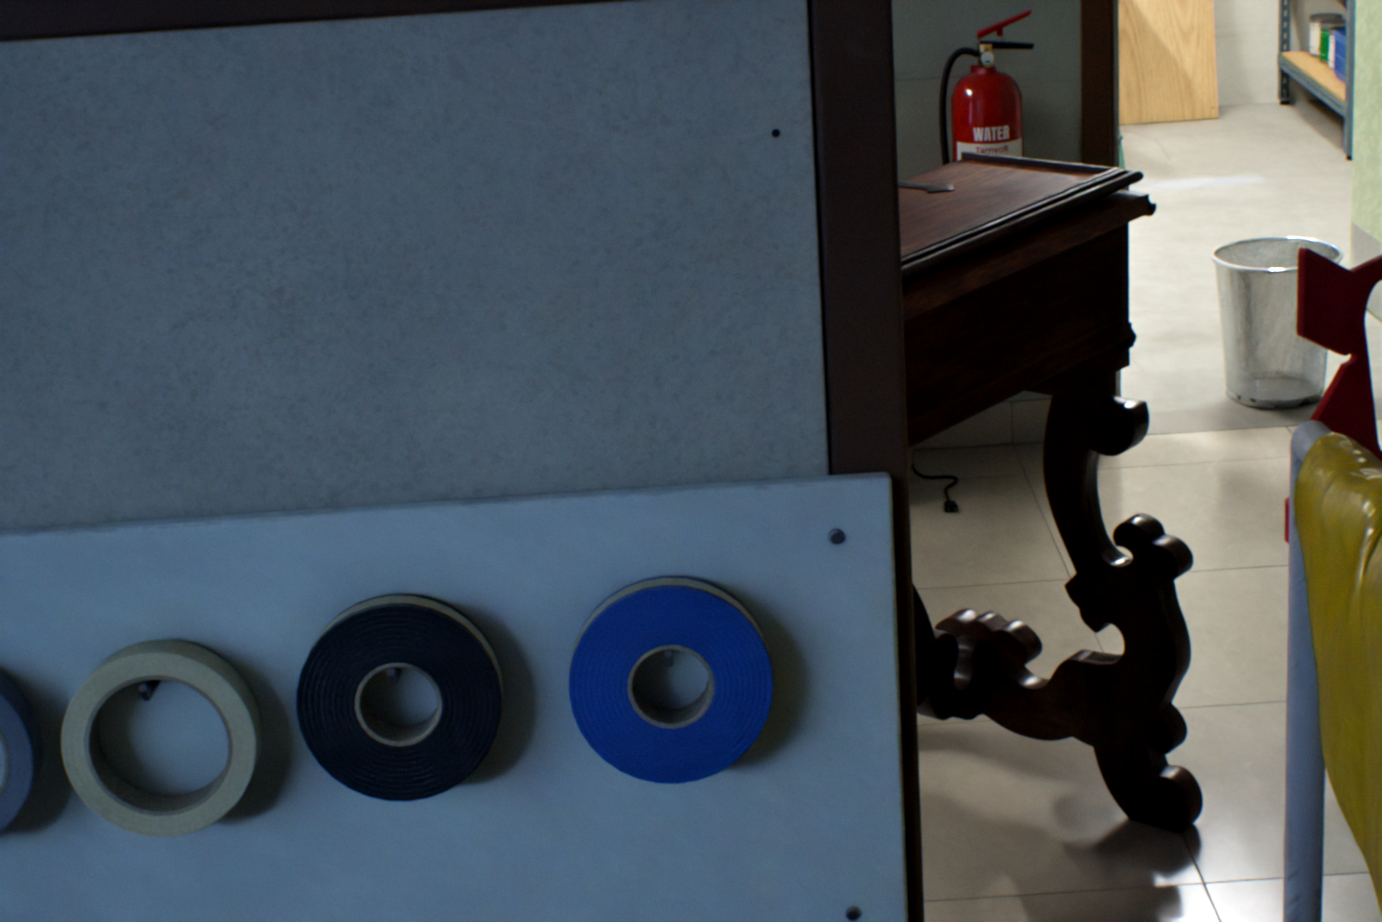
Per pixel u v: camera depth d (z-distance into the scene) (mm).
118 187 1288
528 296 1311
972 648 4026
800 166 1292
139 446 1332
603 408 1331
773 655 1363
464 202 1294
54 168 1284
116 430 1329
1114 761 3974
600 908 1410
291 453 1335
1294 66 8552
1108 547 3880
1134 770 3955
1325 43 8485
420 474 1341
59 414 1326
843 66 1274
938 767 4207
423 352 1319
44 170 1284
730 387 1329
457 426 1333
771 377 1328
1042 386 3819
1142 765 3941
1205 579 4887
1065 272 3618
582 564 1344
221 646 1354
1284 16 8727
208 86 1272
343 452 1336
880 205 1297
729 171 1292
